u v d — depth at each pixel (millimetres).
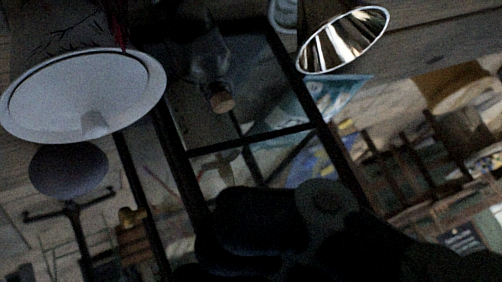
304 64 279
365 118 3481
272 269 91
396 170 4701
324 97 541
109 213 2981
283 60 385
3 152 425
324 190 82
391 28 534
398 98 3375
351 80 561
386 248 74
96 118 265
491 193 6401
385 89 3076
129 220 374
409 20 535
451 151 3826
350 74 547
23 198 2263
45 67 237
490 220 4702
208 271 89
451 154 3834
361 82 577
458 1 544
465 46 695
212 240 88
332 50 291
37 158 413
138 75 278
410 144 4261
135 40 338
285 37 453
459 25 611
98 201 2517
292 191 82
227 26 380
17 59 253
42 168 407
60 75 243
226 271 88
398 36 561
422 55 653
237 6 377
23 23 267
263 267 91
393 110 3604
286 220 77
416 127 4465
